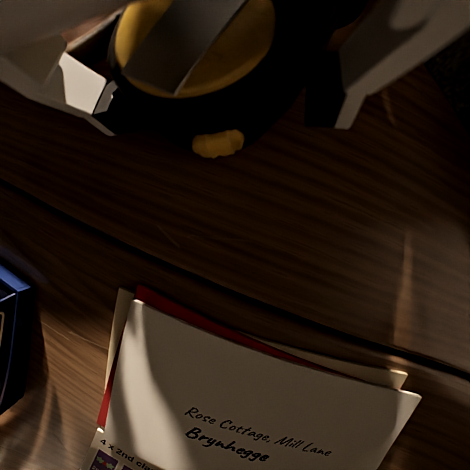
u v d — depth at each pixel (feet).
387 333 0.276
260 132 0.240
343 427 0.270
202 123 0.173
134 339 0.288
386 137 0.260
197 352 0.280
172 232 0.294
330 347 0.285
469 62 0.206
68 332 0.325
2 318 0.256
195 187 0.288
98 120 0.222
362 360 0.282
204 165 0.285
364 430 0.267
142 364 0.290
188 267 0.296
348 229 0.273
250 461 0.288
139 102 0.172
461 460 0.277
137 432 0.304
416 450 0.283
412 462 0.285
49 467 0.360
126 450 0.311
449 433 0.276
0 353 0.269
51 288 0.322
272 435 0.281
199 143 0.199
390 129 0.259
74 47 0.202
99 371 0.325
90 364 0.325
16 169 0.316
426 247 0.264
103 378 0.325
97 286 0.311
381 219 0.268
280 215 0.280
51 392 0.344
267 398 0.276
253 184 0.281
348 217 0.272
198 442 0.294
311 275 0.281
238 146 0.218
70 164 0.303
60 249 0.314
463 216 0.255
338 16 0.227
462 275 0.260
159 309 0.288
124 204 0.298
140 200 0.296
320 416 0.272
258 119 0.200
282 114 0.249
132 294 0.298
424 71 0.246
